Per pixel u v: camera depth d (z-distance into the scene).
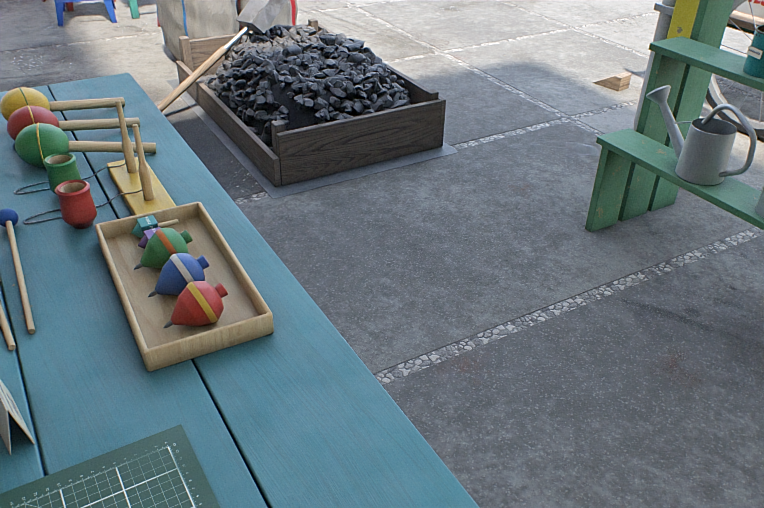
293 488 0.674
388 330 2.010
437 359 1.917
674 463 1.641
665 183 2.539
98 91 1.482
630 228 2.486
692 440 1.698
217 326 0.857
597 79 3.697
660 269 2.287
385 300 2.124
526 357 1.927
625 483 1.591
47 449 0.709
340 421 0.743
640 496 1.564
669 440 1.697
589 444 1.681
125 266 0.957
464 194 2.668
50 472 0.686
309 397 0.771
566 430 1.715
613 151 2.256
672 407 1.785
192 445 0.715
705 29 2.229
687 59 2.106
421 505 0.660
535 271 2.261
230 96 3.005
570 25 4.480
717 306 2.128
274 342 0.844
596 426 1.728
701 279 2.241
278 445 0.716
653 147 2.238
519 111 3.333
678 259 2.336
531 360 1.917
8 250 0.995
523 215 2.548
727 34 4.360
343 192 2.665
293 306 0.901
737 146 3.050
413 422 1.727
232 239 1.027
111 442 0.717
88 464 0.691
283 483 0.678
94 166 1.206
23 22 4.314
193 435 0.725
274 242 2.374
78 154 1.243
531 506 1.536
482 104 3.396
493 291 2.170
